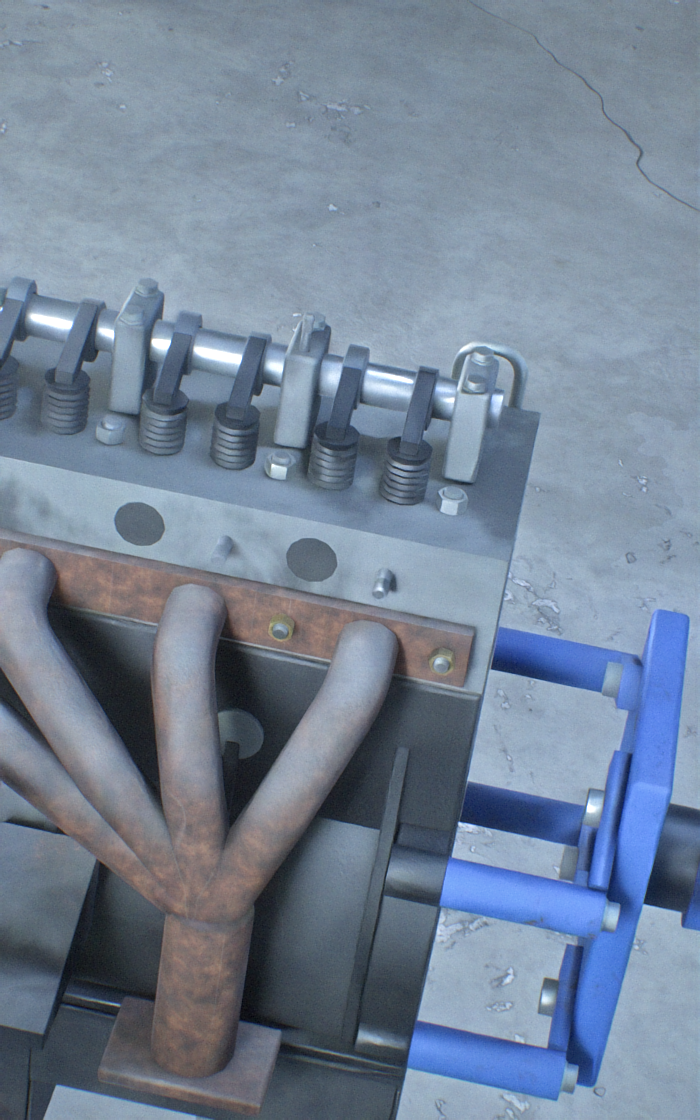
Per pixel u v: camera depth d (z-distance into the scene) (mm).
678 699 1380
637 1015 2668
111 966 1403
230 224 4060
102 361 1369
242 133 4351
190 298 3838
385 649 1271
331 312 3861
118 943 1393
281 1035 1383
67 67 4481
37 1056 1462
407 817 1355
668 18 5070
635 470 3594
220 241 4007
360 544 1269
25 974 1317
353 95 4547
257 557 1284
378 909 1360
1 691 1356
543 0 5060
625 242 4199
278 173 4240
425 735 1324
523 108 4601
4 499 1291
